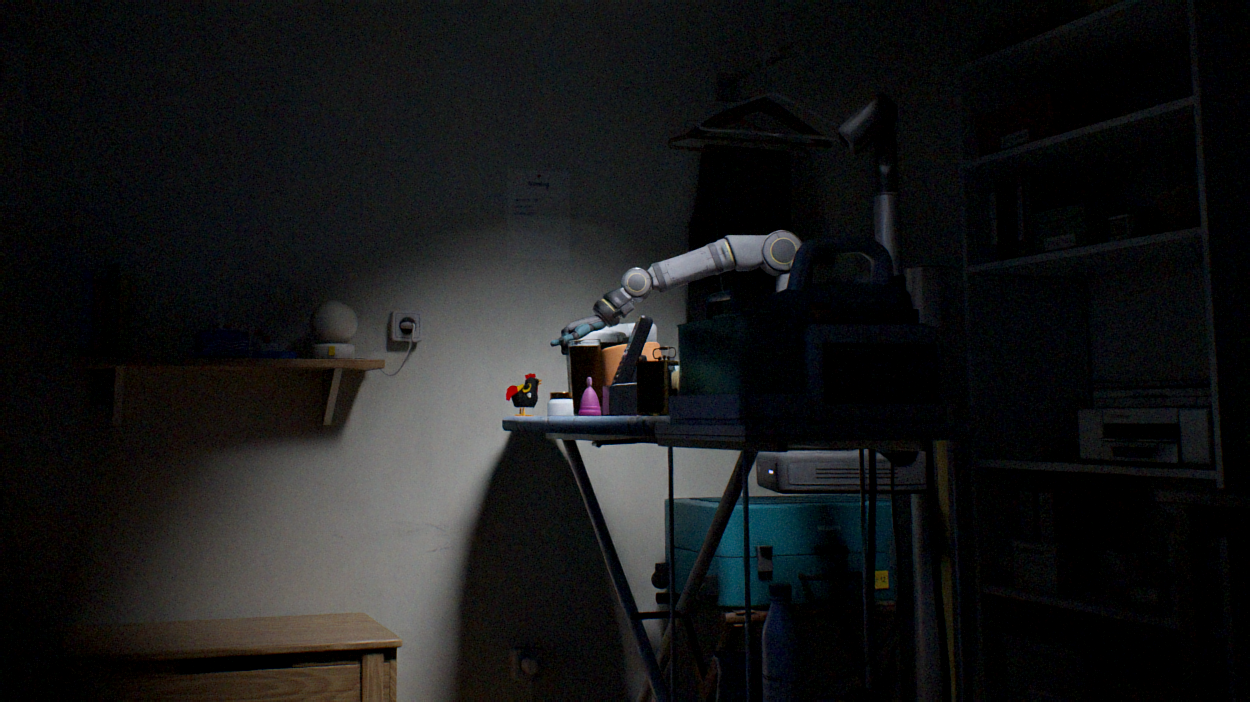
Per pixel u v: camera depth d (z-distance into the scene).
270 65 3.350
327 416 3.250
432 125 3.463
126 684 2.695
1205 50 3.100
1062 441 3.884
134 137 3.229
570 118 3.583
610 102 3.625
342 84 3.402
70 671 2.666
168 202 3.236
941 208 3.911
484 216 3.478
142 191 3.220
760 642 3.578
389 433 3.336
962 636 2.024
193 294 3.229
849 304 2.124
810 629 3.628
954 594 2.691
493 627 3.361
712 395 2.044
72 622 3.062
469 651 3.335
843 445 2.242
